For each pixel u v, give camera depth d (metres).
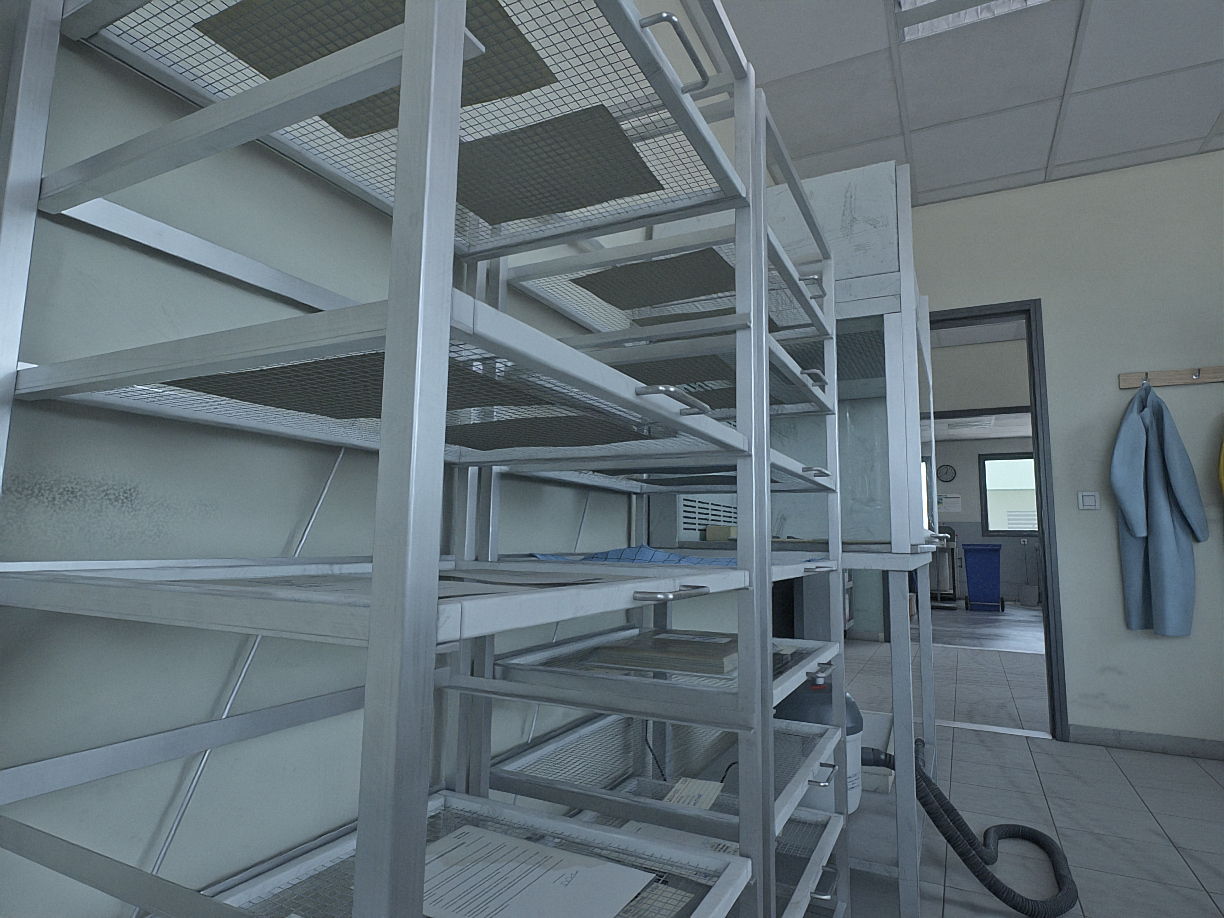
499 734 1.282
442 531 1.166
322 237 0.968
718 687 1.034
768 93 2.826
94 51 0.717
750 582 0.922
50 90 0.640
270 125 0.508
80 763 0.657
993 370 6.176
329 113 0.818
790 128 3.062
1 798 0.602
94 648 0.694
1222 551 2.999
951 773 2.697
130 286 0.739
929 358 2.540
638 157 0.898
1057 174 3.403
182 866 0.762
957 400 6.279
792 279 1.275
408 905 0.339
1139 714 3.061
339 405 0.699
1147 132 3.047
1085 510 3.240
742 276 0.981
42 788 0.629
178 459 0.777
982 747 3.052
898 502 1.601
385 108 0.804
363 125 0.838
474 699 1.180
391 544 0.354
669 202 1.017
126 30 0.683
